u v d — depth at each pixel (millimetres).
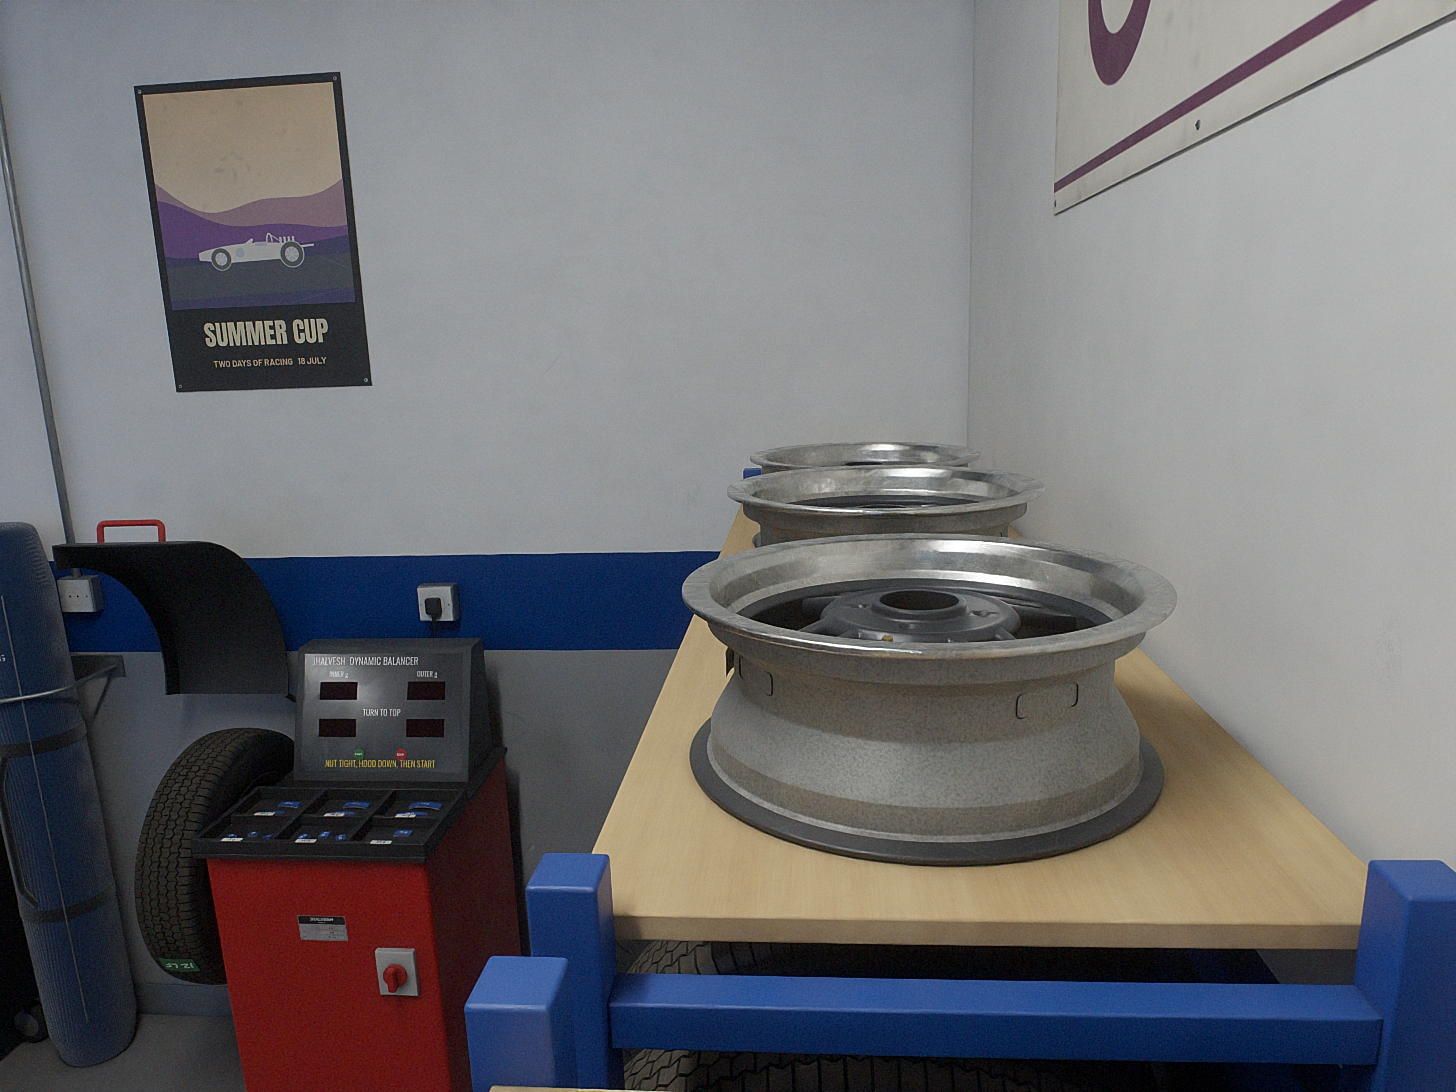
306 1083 2087
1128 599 753
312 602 2515
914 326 2251
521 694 2524
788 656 655
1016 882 605
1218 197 855
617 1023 561
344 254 2314
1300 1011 532
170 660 2441
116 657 2588
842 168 2189
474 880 2224
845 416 2307
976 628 719
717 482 2365
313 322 2355
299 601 2517
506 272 2297
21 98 2297
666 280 2272
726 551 1586
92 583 2519
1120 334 1137
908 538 930
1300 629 721
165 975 2801
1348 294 649
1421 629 575
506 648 2500
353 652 2312
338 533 2469
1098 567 813
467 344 2340
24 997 2637
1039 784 644
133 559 2272
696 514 2386
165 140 2289
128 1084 2553
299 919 1999
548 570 2446
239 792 2162
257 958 2028
